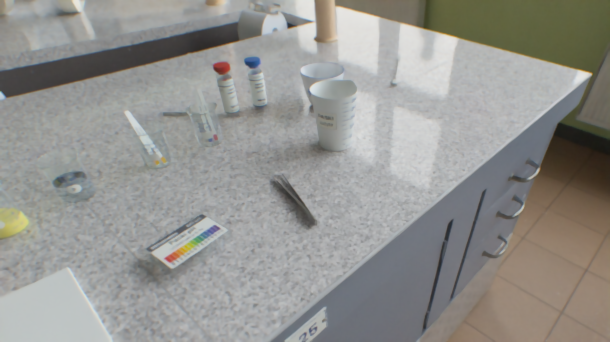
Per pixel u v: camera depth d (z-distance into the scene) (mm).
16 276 413
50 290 393
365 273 463
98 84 784
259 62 663
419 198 535
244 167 578
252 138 642
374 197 533
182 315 383
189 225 456
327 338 532
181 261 414
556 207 1938
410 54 979
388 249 482
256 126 673
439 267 817
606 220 1876
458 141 656
